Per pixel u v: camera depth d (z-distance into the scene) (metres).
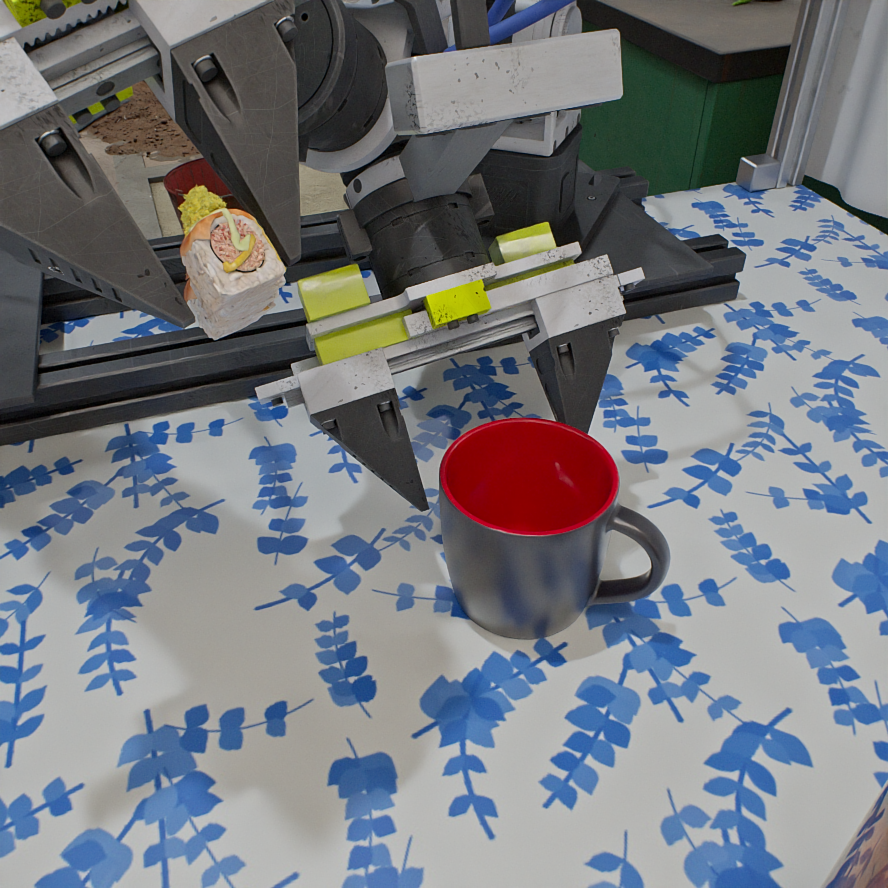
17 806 0.360
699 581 0.449
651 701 0.393
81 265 0.230
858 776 0.363
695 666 0.408
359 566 0.462
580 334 0.415
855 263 0.718
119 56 0.244
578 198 0.695
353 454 0.419
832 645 0.416
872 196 0.786
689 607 0.436
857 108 0.792
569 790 0.361
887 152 0.759
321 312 0.390
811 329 0.639
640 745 0.376
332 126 0.348
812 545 0.467
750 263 0.721
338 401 0.392
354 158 0.373
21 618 0.438
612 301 0.416
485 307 0.394
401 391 0.587
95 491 0.513
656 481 0.510
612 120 1.116
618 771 0.367
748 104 0.932
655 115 1.022
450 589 0.448
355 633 0.427
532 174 0.601
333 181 2.856
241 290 0.233
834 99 0.811
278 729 0.386
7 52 0.220
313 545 0.475
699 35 0.949
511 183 0.612
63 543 0.480
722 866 0.335
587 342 0.417
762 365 0.603
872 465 0.518
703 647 0.416
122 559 0.469
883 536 0.472
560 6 0.363
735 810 0.352
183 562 0.467
